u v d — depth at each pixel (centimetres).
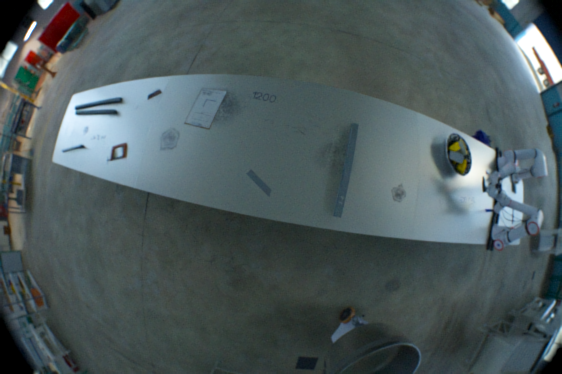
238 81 121.1
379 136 116.7
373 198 112.2
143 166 114.5
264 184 112.7
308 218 111.0
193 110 118.3
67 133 119.9
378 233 109.9
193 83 121.5
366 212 111.3
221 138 116.3
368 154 115.2
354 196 112.4
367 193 112.6
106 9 252.0
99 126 119.2
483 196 112.2
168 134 117.0
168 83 122.1
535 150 57.8
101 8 228.3
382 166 114.4
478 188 112.9
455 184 113.3
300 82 120.8
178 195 112.3
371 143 116.1
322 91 120.0
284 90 120.0
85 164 115.2
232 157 114.9
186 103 119.5
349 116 118.0
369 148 115.7
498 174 82.8
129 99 121.4
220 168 114.2
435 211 111.1
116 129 118.3
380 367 126.9
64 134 120.0
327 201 112.1
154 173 114.0
